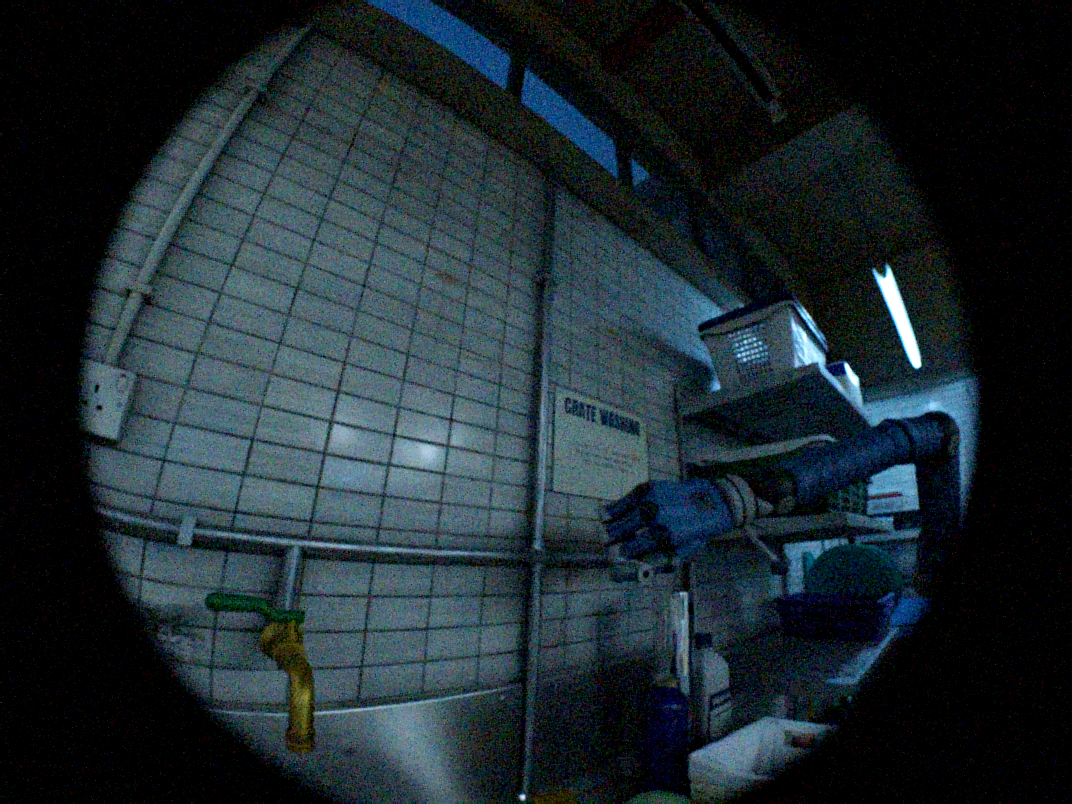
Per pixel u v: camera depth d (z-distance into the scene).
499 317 0.856
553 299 0.985
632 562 0.537
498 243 0.911
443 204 0.835
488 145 0.980
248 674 0.436
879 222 2.365
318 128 0.686
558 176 1.118
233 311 0.535
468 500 0.701
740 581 1.235
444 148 0.879
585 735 0.699
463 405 0.744
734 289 1.638
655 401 1.161
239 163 0.579
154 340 0.461
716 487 0.630
